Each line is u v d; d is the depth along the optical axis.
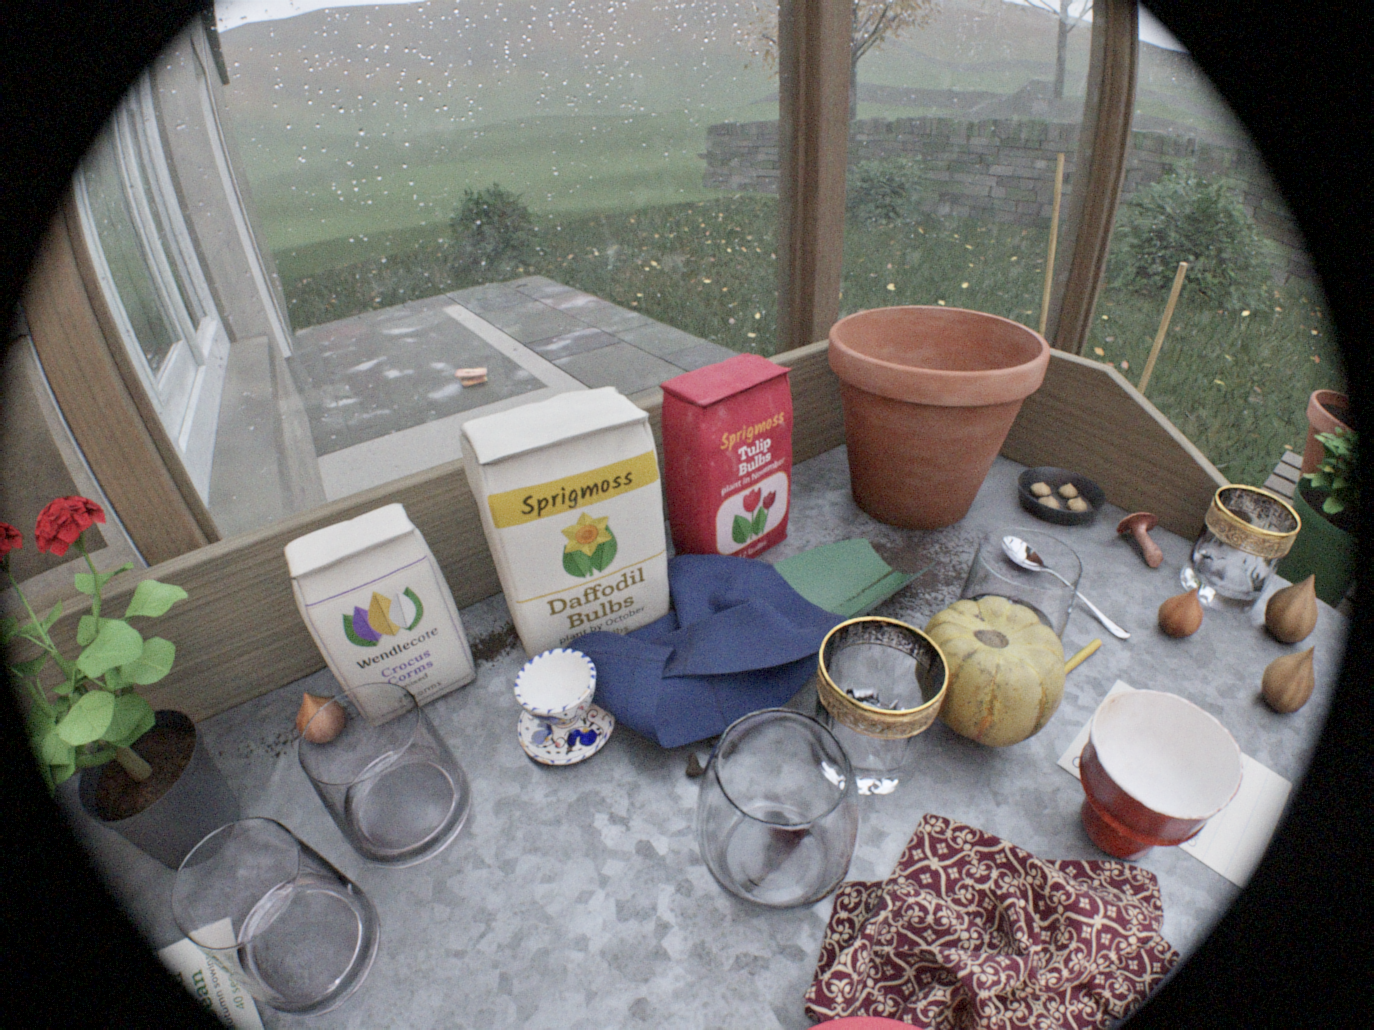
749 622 0.440
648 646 0.439
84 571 0.387
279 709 0.458
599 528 0.424
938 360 0.634
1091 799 0.305
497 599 0.556
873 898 0.302
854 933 0.298
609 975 0.295
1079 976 0.249
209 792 0.342
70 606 0.362
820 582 0.529
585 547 0.428
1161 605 0.459
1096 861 0.310
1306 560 0.530
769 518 0.559
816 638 0.411
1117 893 0.279
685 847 0.353
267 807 0.384
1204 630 0.452
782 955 0.298
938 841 0.336
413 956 0.304
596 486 0.407
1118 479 0.594
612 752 0.413
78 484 0.364
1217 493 0.462
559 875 0.343
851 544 0.557
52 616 0.314
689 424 0.468
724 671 0.403
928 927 0.287
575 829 0.367
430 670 0.439
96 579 0.289
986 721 0.350
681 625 0.476
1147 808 0.266
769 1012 0.275
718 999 0.282
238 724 0.445
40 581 0.368
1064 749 0.382
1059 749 0.383
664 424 0.495
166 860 0.326
